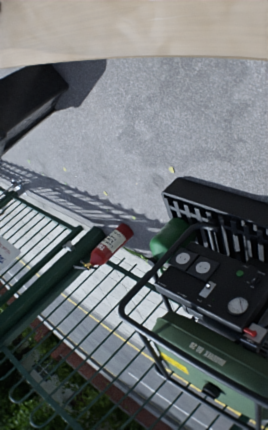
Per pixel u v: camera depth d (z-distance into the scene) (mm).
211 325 1463
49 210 3223
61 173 2448
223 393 1095
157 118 1386
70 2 186
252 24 126
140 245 2328
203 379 1126
